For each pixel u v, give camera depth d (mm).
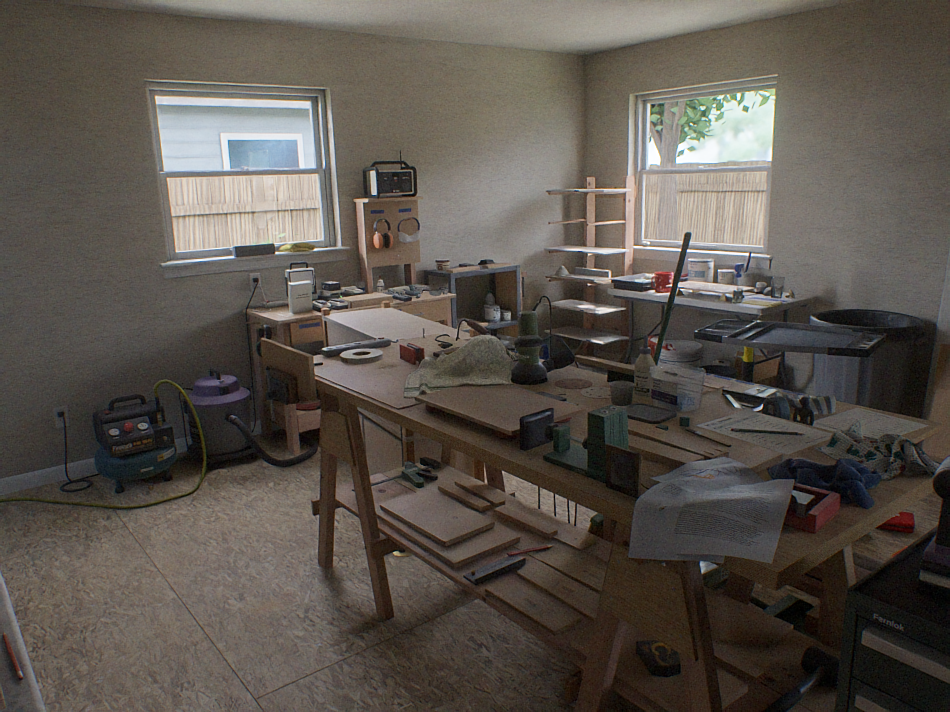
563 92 5838
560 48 5562
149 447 3863
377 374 2665
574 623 2081
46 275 3886
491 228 5626
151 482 4018
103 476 4123
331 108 4691
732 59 4922
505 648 2510
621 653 1922
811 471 1586
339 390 2519
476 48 5277
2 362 3830
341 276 4928
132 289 4154
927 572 1288
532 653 2479
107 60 3893
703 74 5109
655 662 1835
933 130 4062
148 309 4223
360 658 2482
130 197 4070
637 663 1881
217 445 4146
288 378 2674
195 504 3723
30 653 2564
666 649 1883
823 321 4148
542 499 3653
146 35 3985
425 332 3592
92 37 3834
